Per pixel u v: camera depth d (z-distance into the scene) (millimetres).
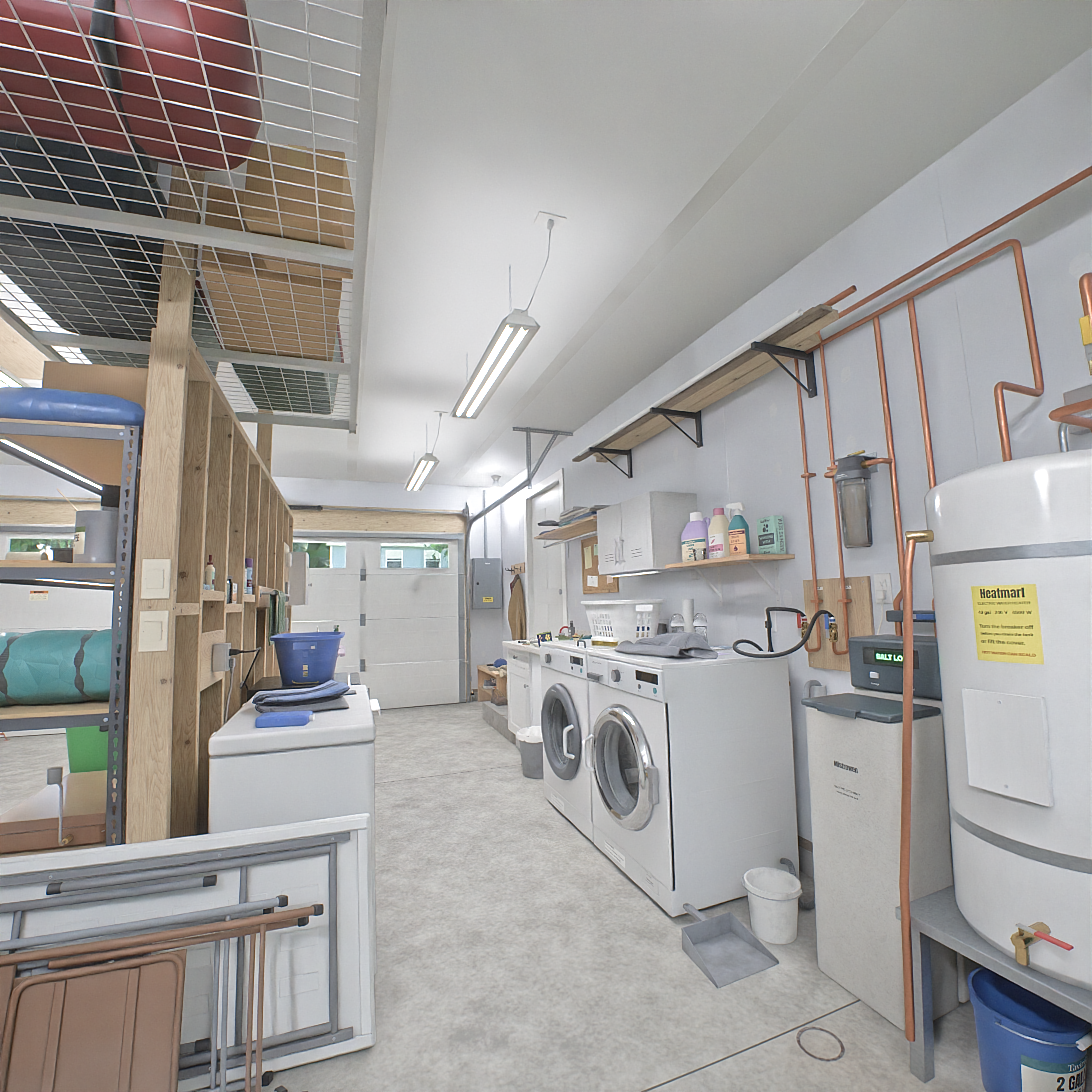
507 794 3386
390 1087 1288
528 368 3452
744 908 2045
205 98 1075
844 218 2091
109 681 1513
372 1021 1428
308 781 1643
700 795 2068
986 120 1619
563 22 1336
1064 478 1062
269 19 1294
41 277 1604
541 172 1844
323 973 1432
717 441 2921
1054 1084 1077
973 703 1167
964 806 1228
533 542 5944
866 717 1548
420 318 2799
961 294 1724
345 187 1513
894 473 1924
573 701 2891
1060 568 1058
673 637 2392
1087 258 1399
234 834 1485
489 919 2028
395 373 3467
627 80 1503
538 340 3079
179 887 1364
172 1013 1208
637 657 2335
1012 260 1578
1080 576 1037
